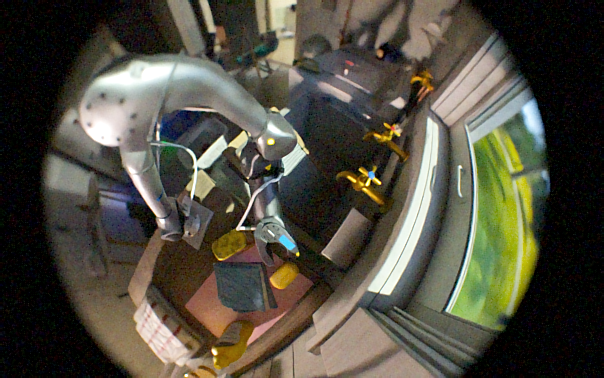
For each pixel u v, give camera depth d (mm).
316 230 759
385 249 204
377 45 985
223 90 105
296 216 677
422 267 175
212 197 424
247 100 136
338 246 306
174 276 323
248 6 1132
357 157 797
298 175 658
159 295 269
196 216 380
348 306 168
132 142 87
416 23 468
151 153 120
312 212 714
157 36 1085
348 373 60
